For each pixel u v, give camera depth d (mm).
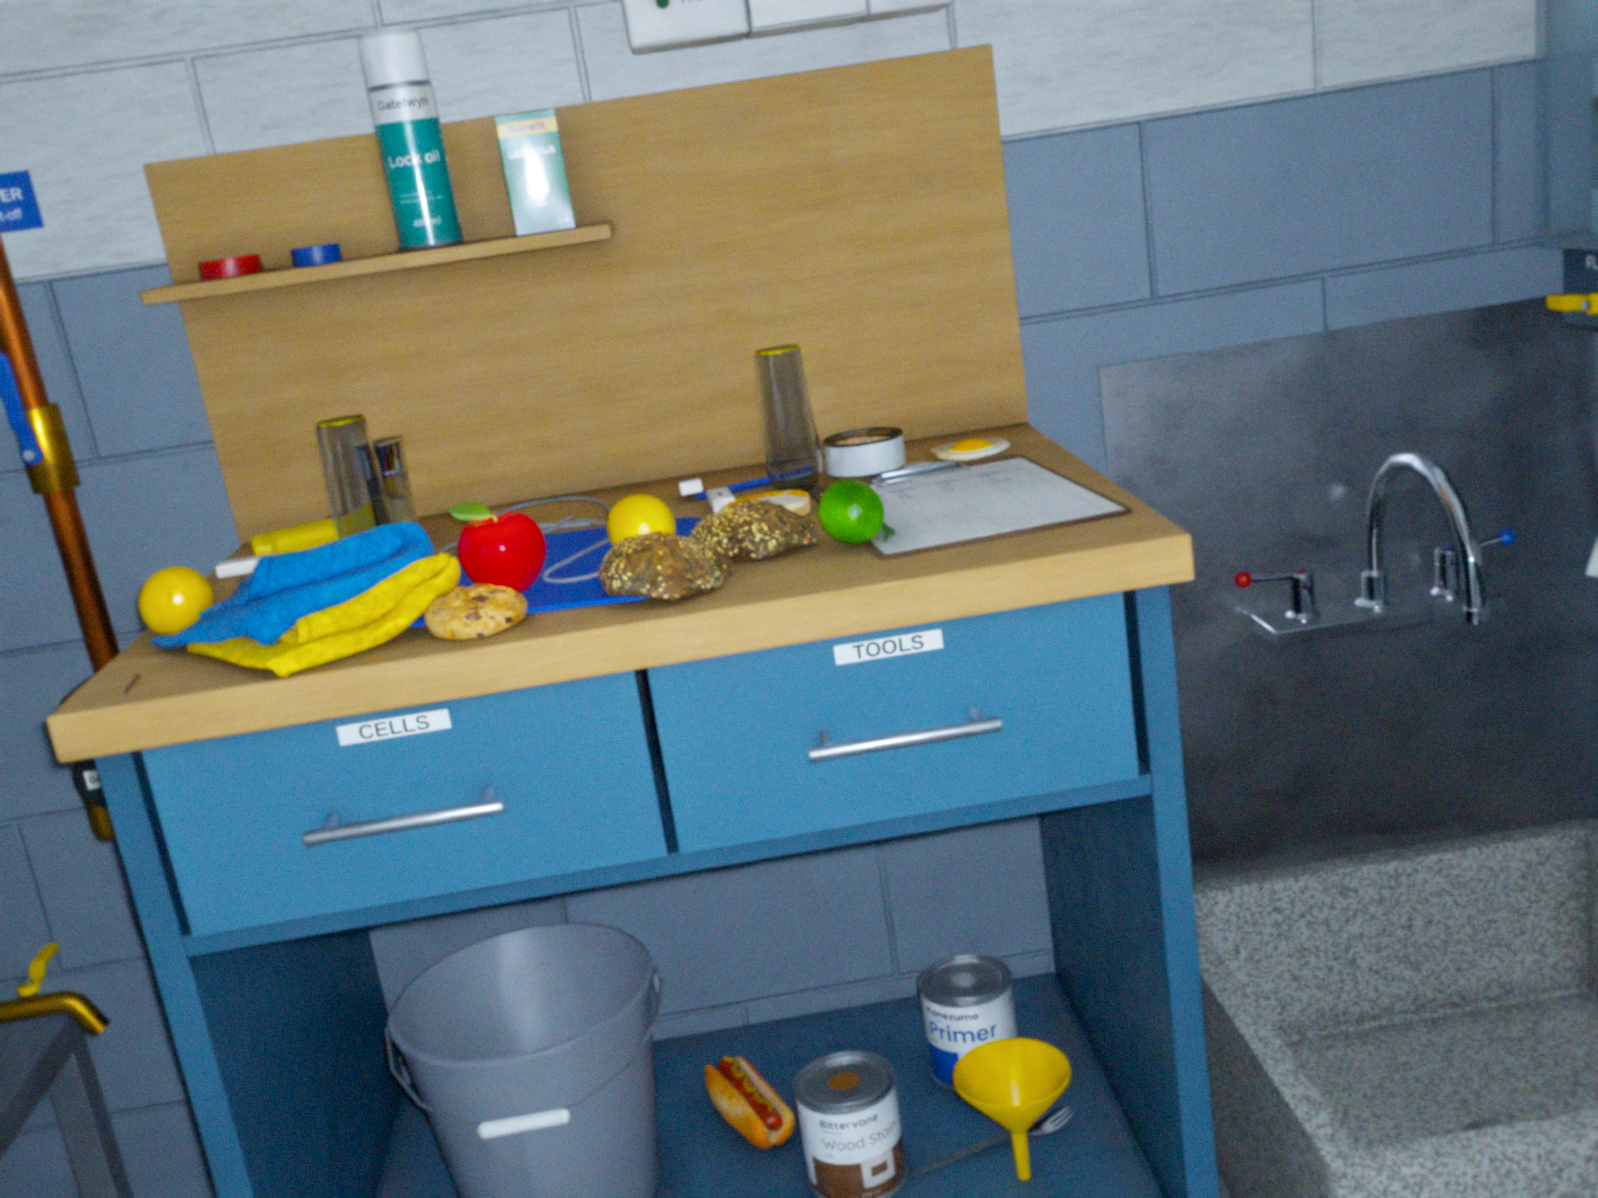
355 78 1676
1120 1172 1624
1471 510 1913
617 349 1761
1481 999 2065
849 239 1750
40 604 1798
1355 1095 1925
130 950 1921
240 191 1682
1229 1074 1756
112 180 1683
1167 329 1826
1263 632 1883
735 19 1590
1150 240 1796
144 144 1676
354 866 1302
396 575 1307
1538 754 2010
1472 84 1781
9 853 1875
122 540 1787
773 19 1585
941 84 1714
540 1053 1523
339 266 1602
